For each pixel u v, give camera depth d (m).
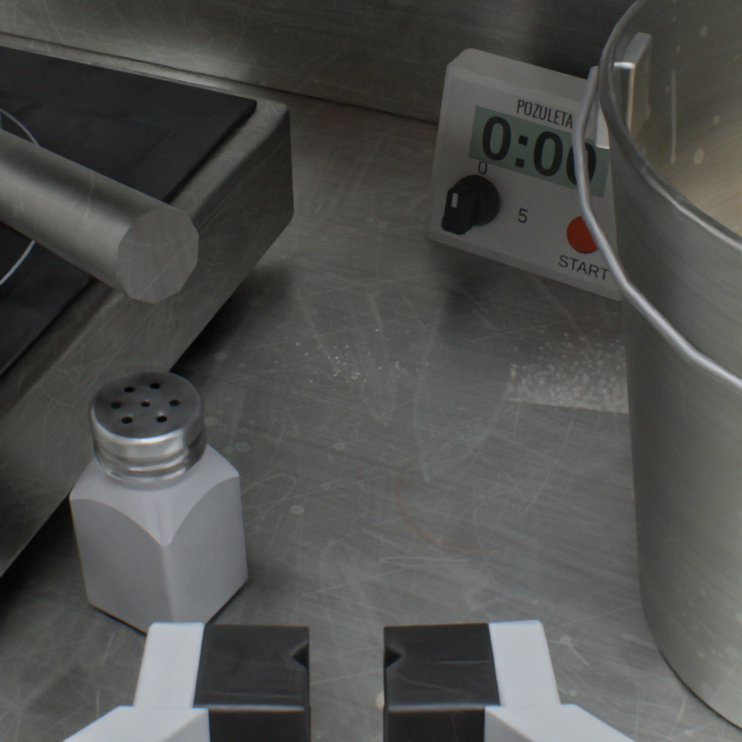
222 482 0.582
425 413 0.705
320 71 0.919
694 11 0.573
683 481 0.510
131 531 0.567
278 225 0.783
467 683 0.137
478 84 0.781
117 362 0.657
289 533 0.644
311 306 0.770
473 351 0.740
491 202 0.783
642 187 0.468
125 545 0.574
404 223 0.826
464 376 0.725
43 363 0.610
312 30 0.908
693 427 0.490
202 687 0.136
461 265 0.795
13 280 0.646
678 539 0.530
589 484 0.665
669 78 0.572
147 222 0.417
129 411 0.563
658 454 0.523
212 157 0.729
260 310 0.767
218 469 0.582
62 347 0.618
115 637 0.597
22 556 0.633
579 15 0.837
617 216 0.510
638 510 0.572
